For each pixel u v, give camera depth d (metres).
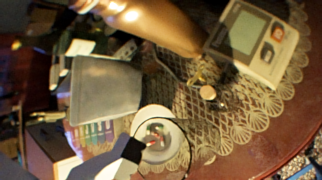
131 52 0.291
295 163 0.808
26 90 1.591
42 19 0.729
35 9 0.532
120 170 0.081
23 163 1.320
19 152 1.365
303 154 0.765
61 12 0.873
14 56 1.104
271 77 0.173
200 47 0.208
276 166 0.245
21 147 1.259
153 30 0.137
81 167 0.060
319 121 0.180
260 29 0.139
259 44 0.153
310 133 0.196
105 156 0.069
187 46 0.195
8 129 0.893
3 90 1.222
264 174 0.259
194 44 0.194
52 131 0.886
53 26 0.952
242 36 0.155
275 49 0.149
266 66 0.168
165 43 0.178
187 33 0.163
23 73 1.385
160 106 0.288
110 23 0.110
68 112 0.381
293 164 0.816
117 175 0.085
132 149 0.079
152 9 0.100
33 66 1.464
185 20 0.140
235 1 0.121
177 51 0.213
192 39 0.180
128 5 0.086
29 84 1.552
